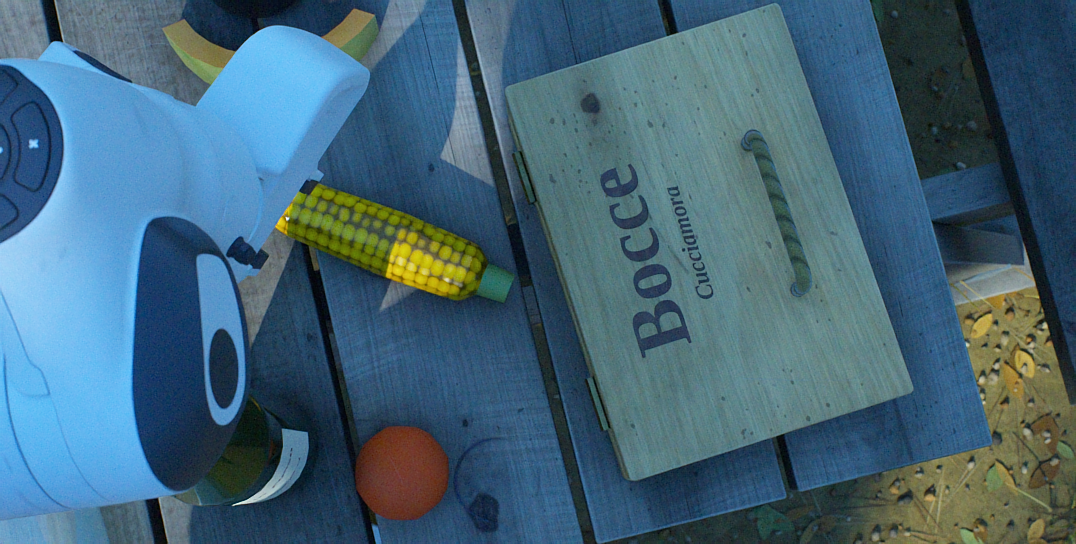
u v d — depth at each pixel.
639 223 0.962
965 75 1.820
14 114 0.538
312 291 1.052
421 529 1.028
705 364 0.951
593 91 0.973
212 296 0.597
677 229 0.962
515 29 1.071
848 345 0.951
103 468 0.572
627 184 0.965
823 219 0.961
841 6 1.070
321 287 1.090
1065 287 1.345
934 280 1.046
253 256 0.692
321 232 1.009
